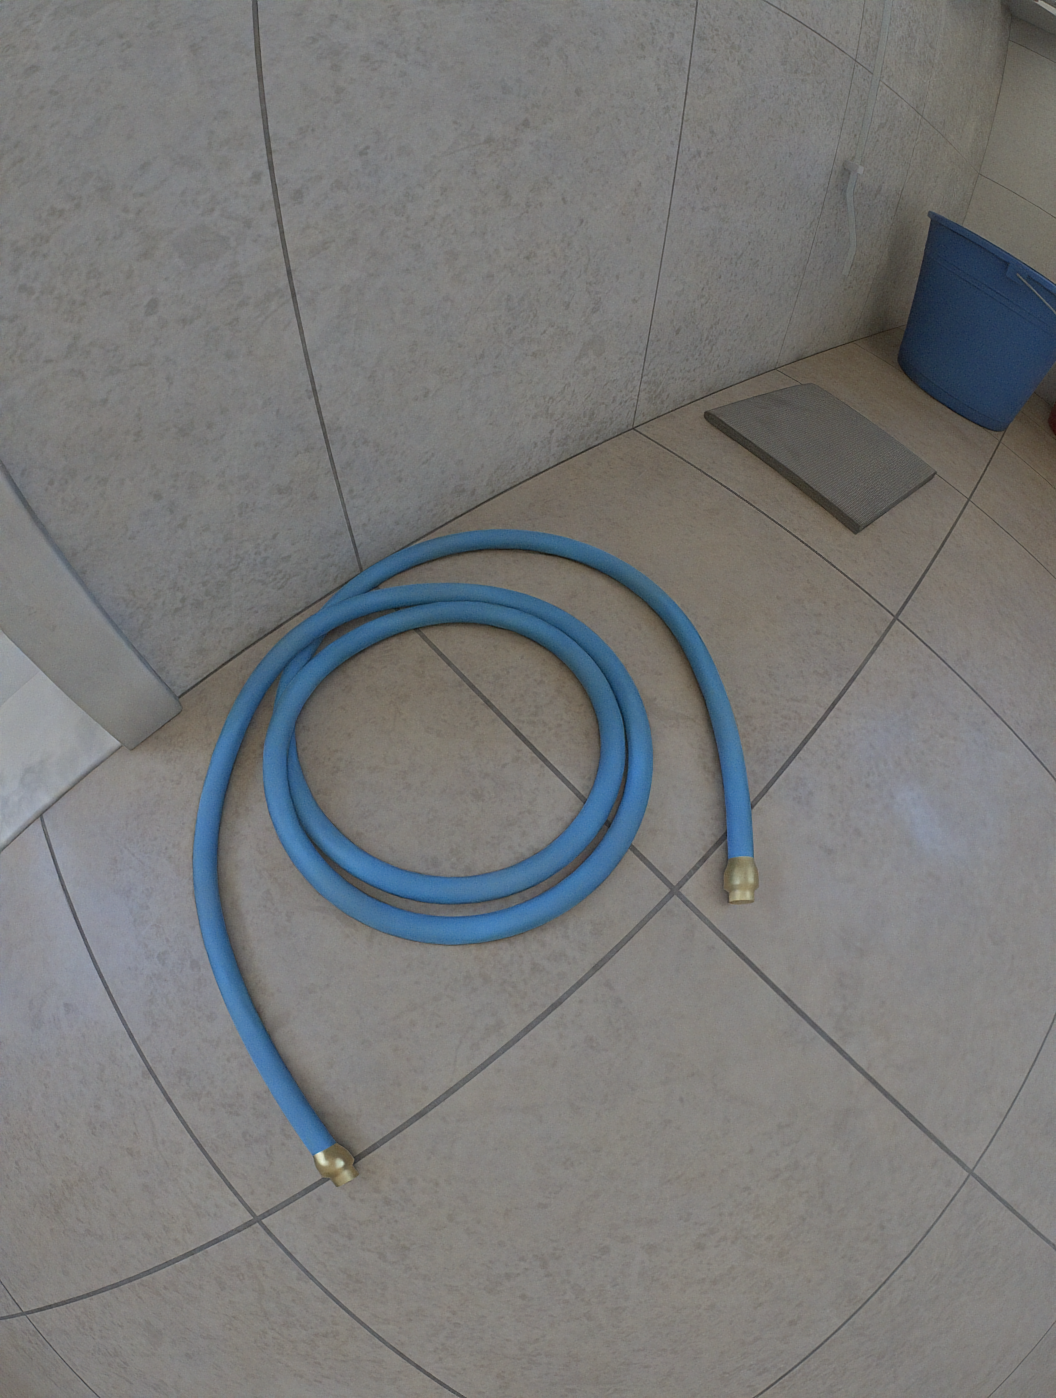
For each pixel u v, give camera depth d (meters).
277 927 0.269
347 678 0.349
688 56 0.187
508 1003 0.257
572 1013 0.255
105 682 0.268
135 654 0.276
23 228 0.093
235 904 0.274
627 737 0.325
